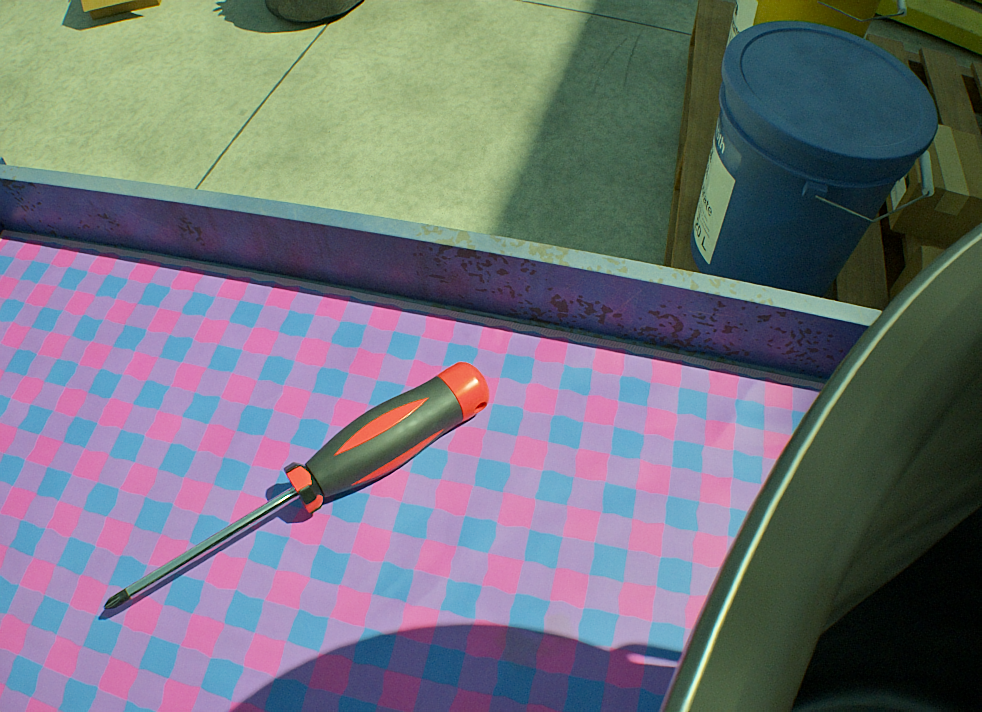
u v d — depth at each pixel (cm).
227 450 37.5
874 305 121.6
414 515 35.7
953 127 150.1
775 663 7.4
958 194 119.7
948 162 124.0
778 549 7.8
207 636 32.2
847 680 29.6
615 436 38.0
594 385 39.7
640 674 31.4
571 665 31.7
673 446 37.7
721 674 7.0
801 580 7.8
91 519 35.2
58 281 43.8
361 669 31.6
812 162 91.9
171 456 37.3
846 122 91.7
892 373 9.1
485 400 37.2
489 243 38.2
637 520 35.5
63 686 30.6
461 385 36.5
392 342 41.2
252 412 38.7
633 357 40.7
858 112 93.0
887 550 17.7
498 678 31.4
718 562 34.2
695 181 137.6
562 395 39.3
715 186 110.5
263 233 40.9
